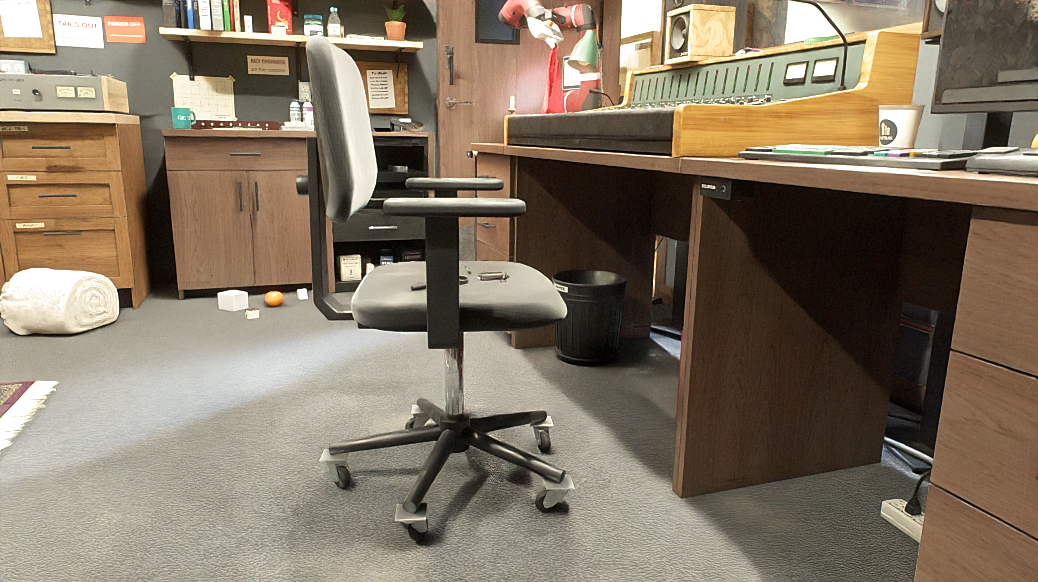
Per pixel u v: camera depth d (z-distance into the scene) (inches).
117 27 133.13
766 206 58.42
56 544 53.90
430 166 139.81
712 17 84.26
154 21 134.97
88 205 117.79
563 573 51.29
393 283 58.59
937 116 77.45
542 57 154.64
